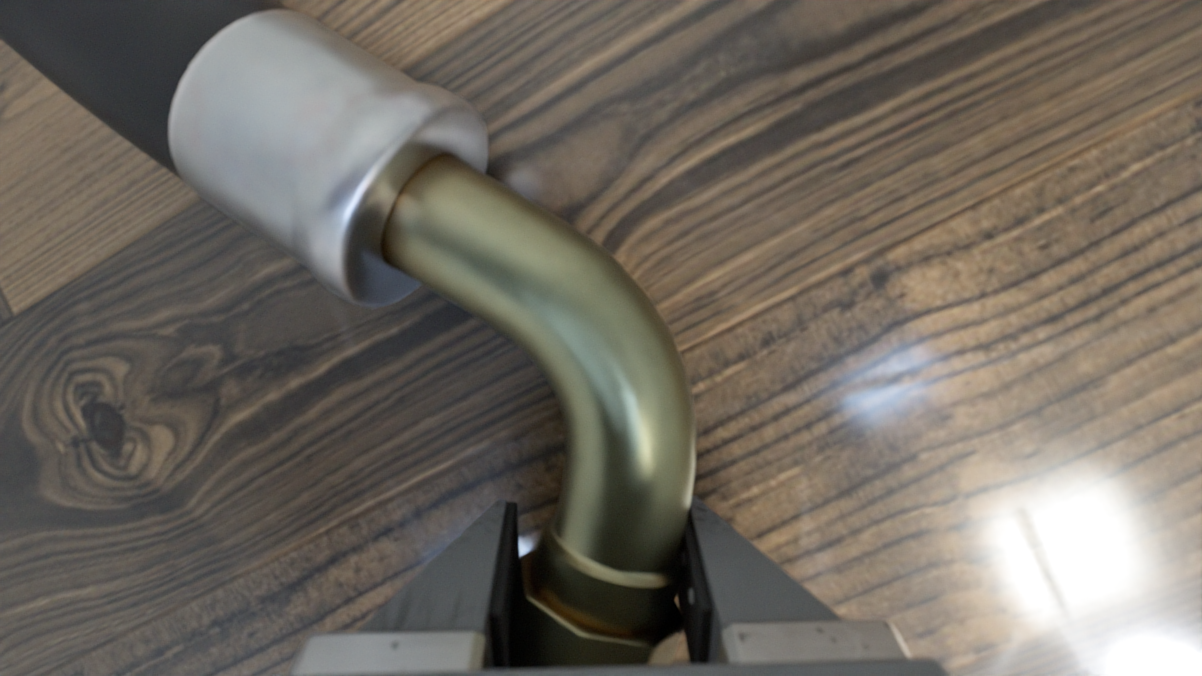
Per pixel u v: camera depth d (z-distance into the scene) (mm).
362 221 104
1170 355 125
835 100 131
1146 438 126
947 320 131
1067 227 126
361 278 114
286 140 104
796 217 134
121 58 109
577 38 138
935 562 134
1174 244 124
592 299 107
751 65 133
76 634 167
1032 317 128
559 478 145
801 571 138
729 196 135
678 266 138
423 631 92
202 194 118
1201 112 122
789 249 134
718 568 109
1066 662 131
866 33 129
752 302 136
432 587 105
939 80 128
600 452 108
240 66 105
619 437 107
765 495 138
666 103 136
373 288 120
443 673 71
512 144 142
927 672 72
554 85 139
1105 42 123
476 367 146
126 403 161
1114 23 123
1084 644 131
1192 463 126
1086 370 127
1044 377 129
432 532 150
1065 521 130
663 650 113
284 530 156
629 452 107
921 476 133
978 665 134
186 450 159
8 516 168
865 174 131
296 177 104
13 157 161
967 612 134
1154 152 123
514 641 113
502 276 108
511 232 109
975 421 131
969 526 132
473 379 147
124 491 162
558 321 107
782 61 132
